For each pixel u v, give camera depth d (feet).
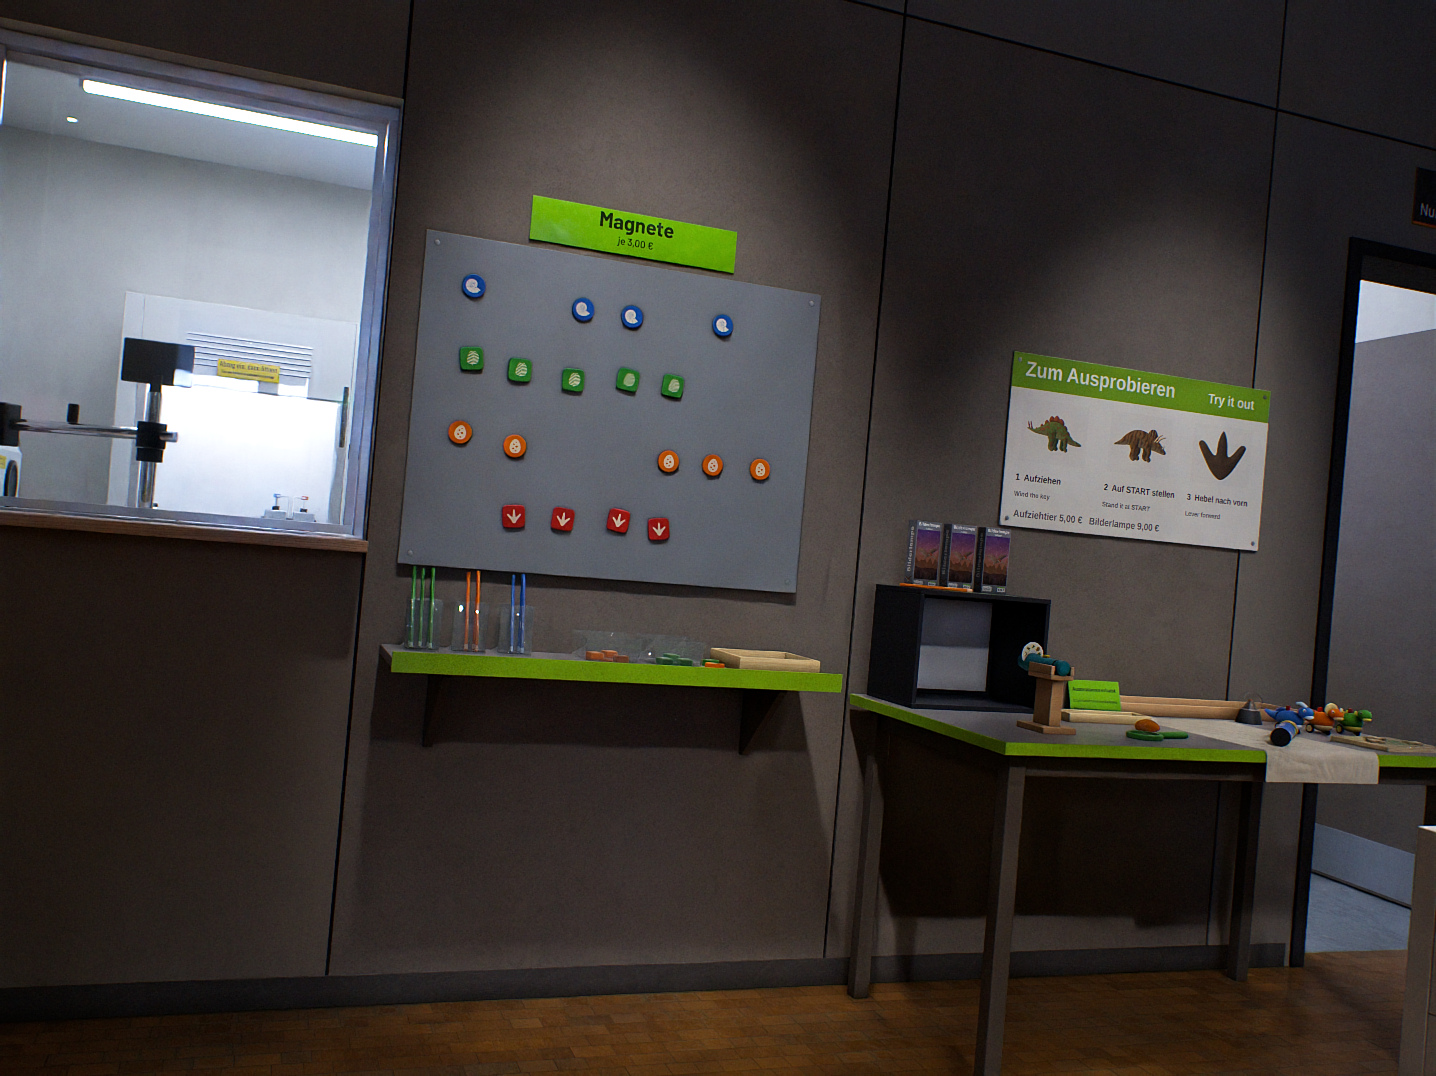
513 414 9.271
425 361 9.043
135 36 8.394
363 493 9.189
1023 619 10.216
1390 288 16.481
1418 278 12.772
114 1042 8.095
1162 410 11.323
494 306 9.204
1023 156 10.783
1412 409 15.244
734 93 9.863
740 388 9.884
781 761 10.140
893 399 10.410
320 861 8.928
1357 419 16.073
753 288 9.901
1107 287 11.112
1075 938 11.162
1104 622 11.188
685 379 9.725
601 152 9.506
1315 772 8.967
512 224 9.288
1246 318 11.650
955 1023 9.709
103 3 8.325
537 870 9.470
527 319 9.290
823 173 10.142
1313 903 14.579
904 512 10.471
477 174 9.191
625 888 9.713
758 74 9.928
